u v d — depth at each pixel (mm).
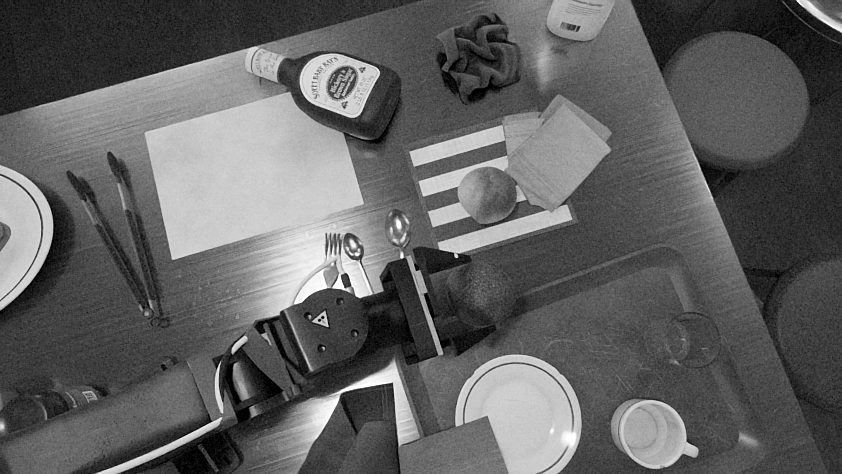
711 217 828
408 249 822
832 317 1061
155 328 802
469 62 870
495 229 823
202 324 802
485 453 744
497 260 818
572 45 883
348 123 800
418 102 866
